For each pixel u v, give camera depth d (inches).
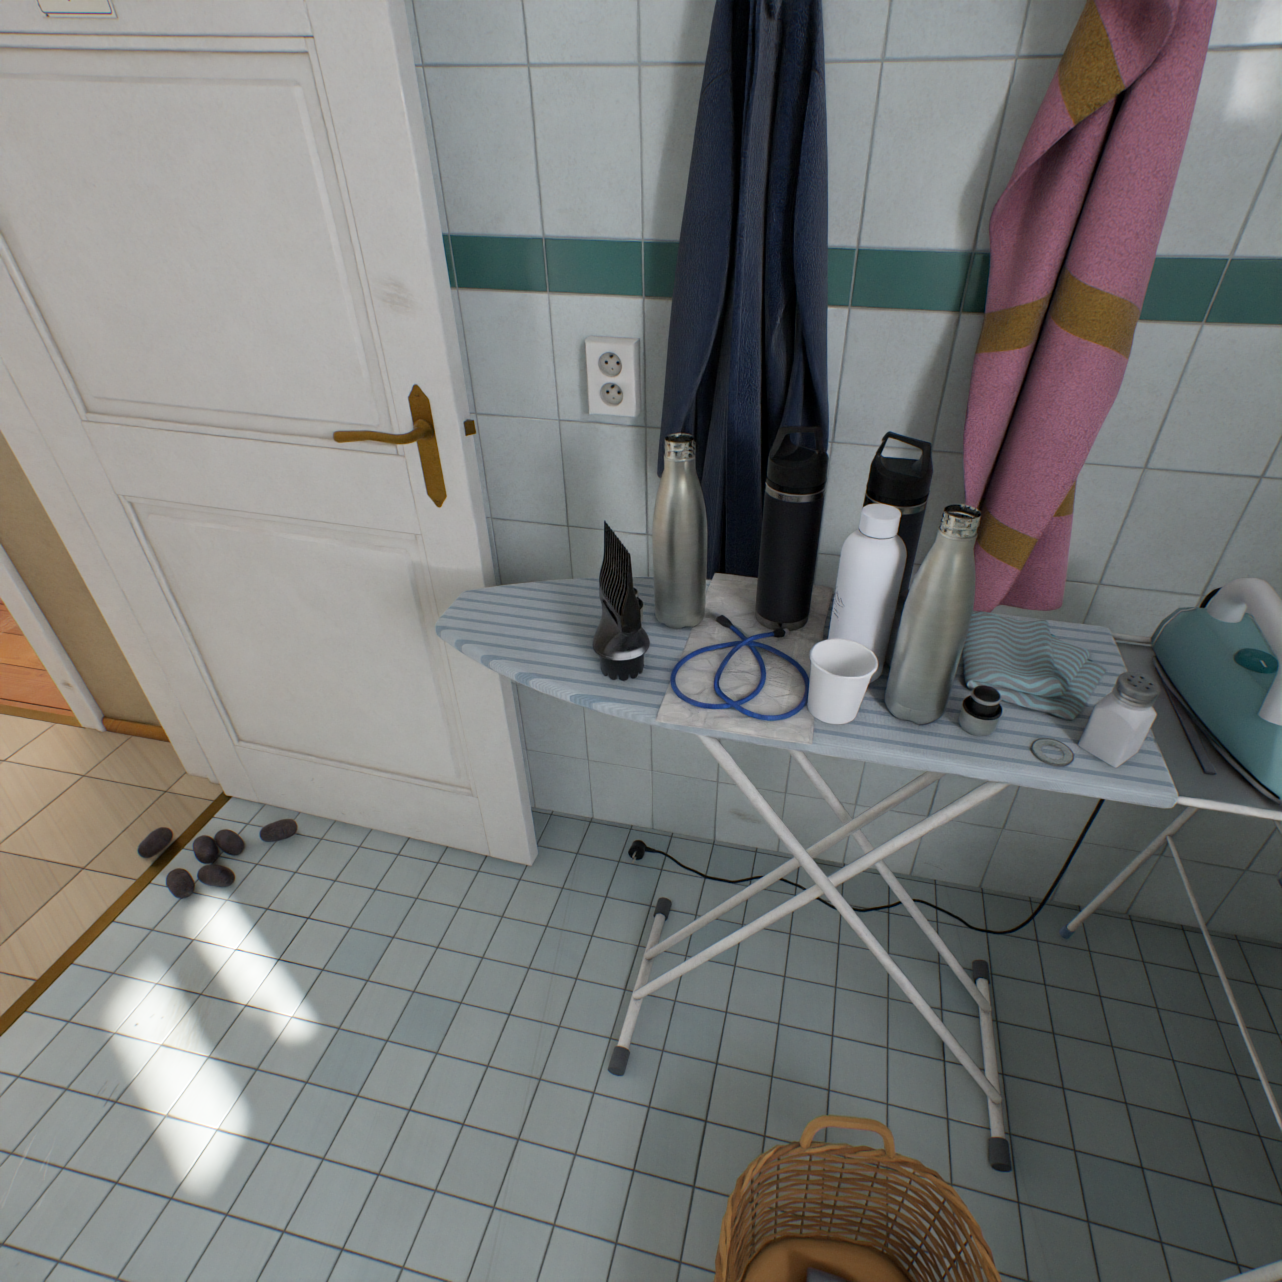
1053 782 31.88
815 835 69.23
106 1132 52.52
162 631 64.47
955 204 39.28
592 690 36.40
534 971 61.91
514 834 67.88
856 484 49.23
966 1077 55.08
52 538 70.20
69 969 62.25
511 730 60.53
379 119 36.85
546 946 63.75
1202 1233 47.81
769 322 40.38
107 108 40.32
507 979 61.35
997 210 36.79
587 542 56.58
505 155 42.78
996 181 38.34
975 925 65.24
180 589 61.02
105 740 84.44
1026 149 34.53
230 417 50.14
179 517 56.75
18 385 52.78
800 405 42.35
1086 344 36.10
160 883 68.96
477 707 59.45
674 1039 57.38
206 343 47.01
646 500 53.50
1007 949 63.39
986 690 32.90
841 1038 57.48
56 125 41.61
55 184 43.60
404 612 55.88
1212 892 62.29
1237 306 39.10
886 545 32.44
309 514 52.60
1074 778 31.73
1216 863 60.45
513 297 47.29
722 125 35.48
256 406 48.75
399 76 35.59
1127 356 37.15
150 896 67.84
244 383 47.97
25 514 69.16
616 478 52.96
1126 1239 47.48
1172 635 37.89
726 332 40.69
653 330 46.51
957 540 29.29
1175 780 32.55
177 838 73.07
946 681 32.82
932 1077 55.09
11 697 90.61
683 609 39.50
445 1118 52.99
